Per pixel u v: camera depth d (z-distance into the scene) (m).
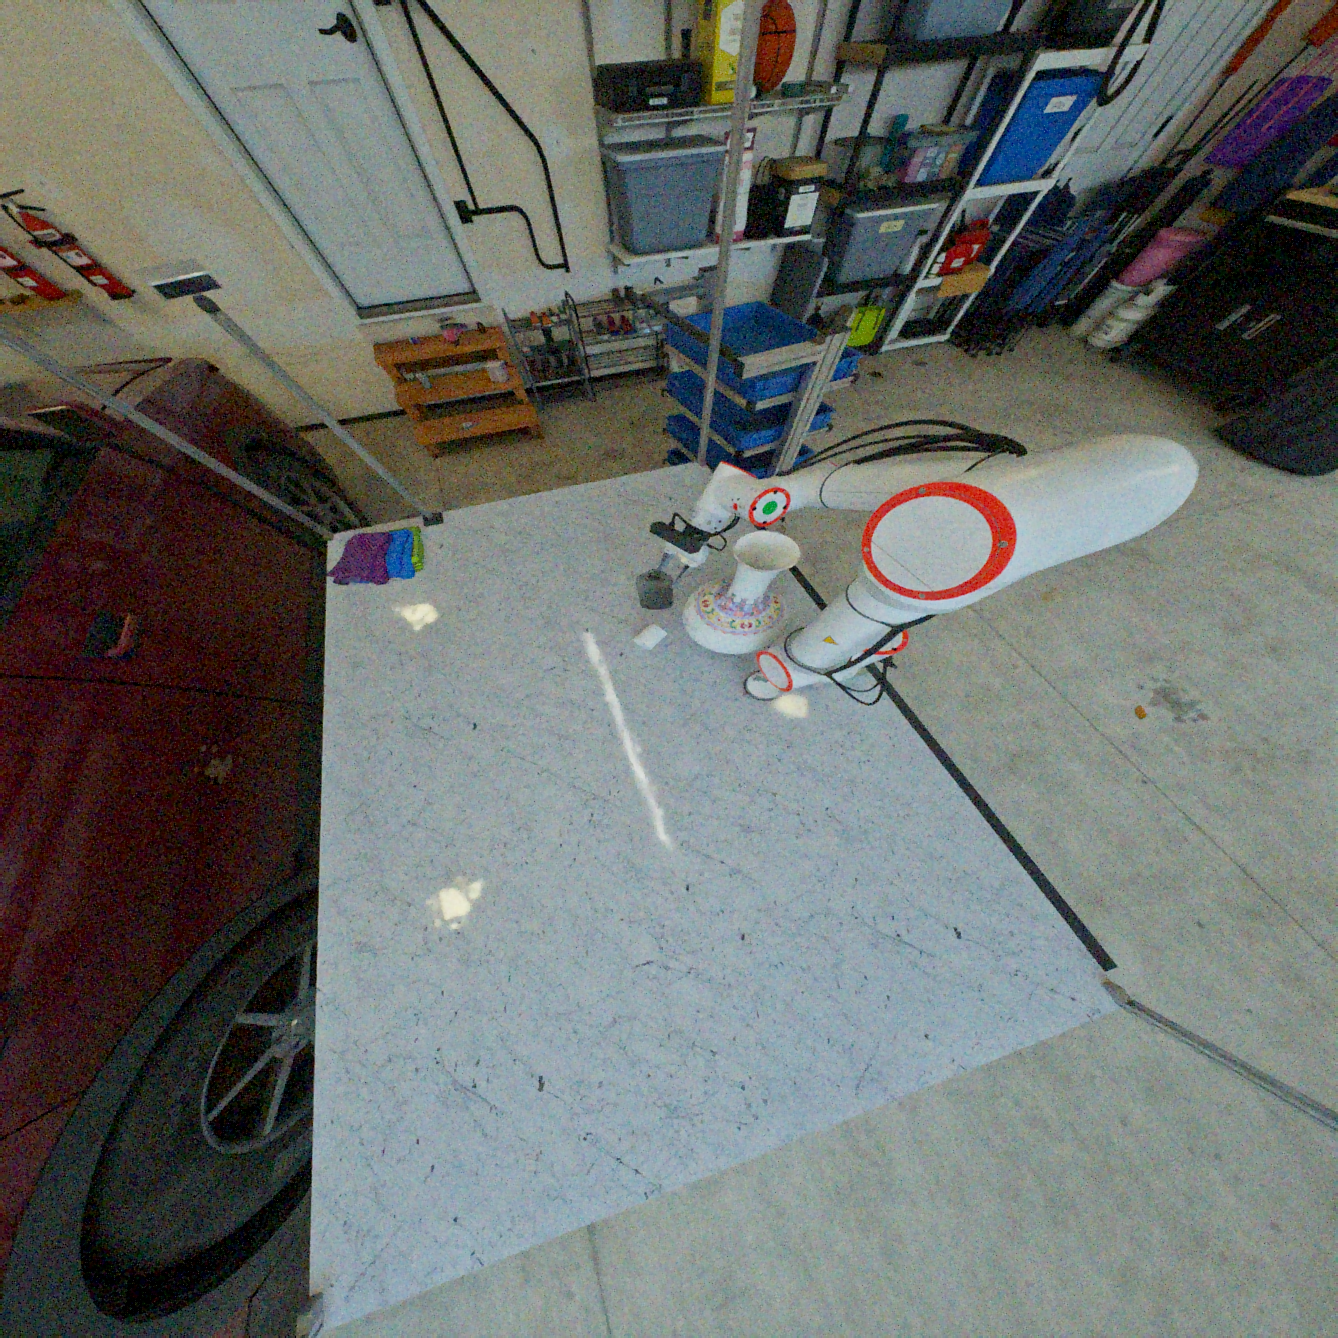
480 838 0.677
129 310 1.948
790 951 0.586
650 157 1.709
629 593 0.938
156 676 0.887
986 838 0.653
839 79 1.820
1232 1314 0.862
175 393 1.294
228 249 1.841
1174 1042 1.080
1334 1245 0.904
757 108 1.752
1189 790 1.402
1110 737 1.505
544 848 0.666
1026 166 2.127
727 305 2.686
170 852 0.784
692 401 1.291
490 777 0.729
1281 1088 0.403
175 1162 0.645
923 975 0.567
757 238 2.132
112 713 0.793
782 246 2.464
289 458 1.720
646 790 0.709
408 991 0.576
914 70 1.895
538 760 0.742
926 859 0.640
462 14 1.442
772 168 1.965
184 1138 0.665
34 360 0.571
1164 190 2.610
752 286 2.611
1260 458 2.238
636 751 0.745
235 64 1.452
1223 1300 0.872
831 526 2.122
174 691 0.908
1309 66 2.055
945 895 0.615
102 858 0.695
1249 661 1.647
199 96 1.459
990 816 0.672
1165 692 1.589
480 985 0.577
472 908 0.625
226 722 0.992
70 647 0.784
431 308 2.246
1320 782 1.402
